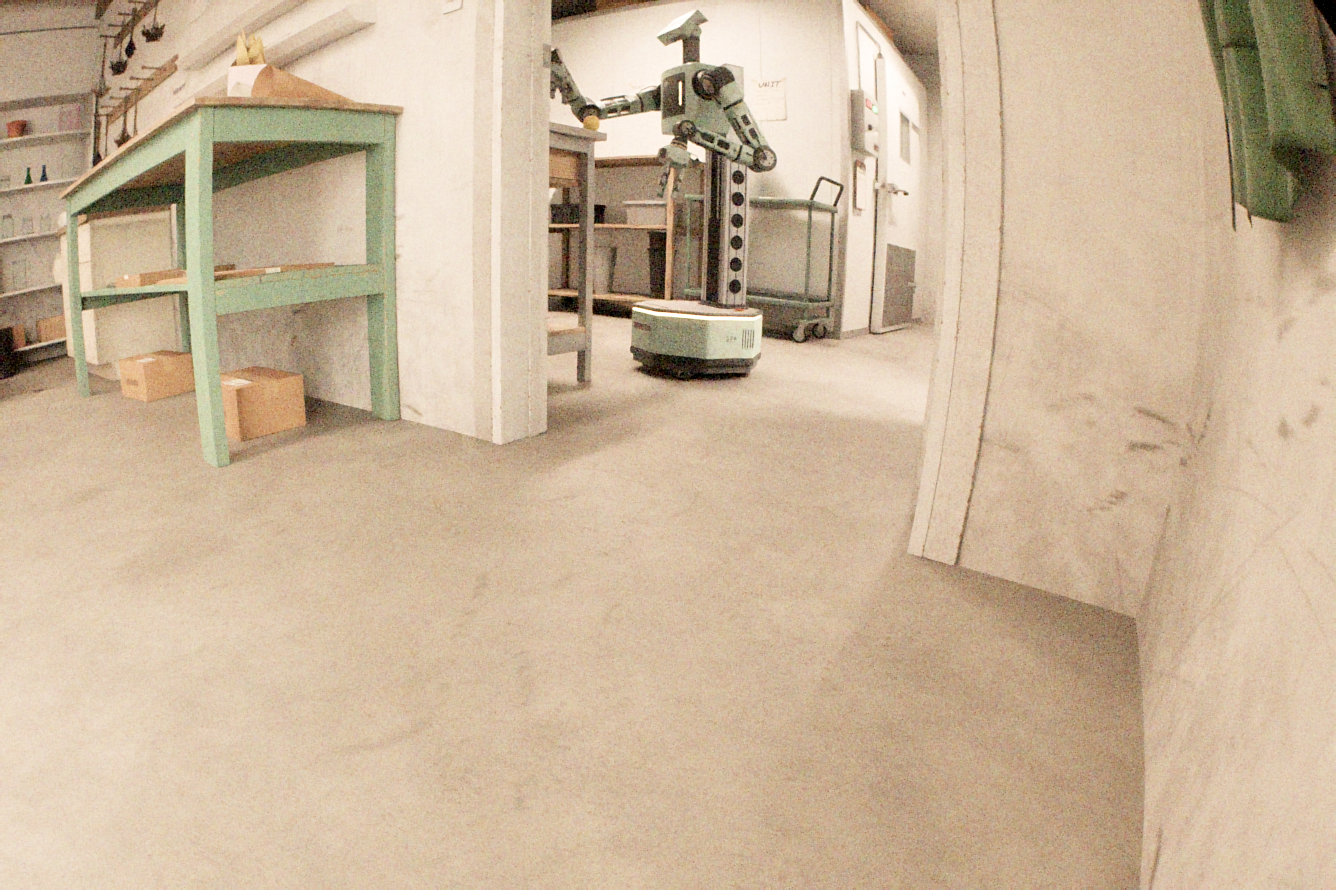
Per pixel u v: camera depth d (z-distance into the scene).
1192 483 0.707
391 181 1.775
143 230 2.759
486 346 1.721
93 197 1.969
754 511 1.376
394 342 1.940
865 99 3.535
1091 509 0.945
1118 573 0.929
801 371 2.908
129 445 1.811
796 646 0.914
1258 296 0.449
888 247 4.353
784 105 3.783
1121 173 0.752
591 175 2.278
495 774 0.688
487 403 1.771
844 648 0.904
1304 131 0.203
